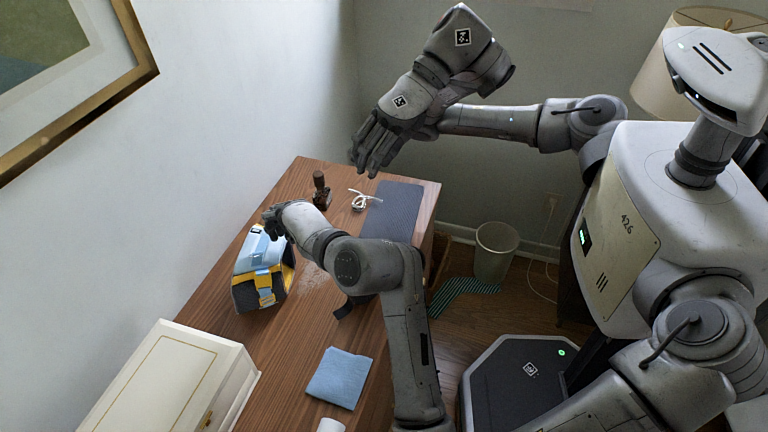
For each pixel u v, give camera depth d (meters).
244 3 0.914
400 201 1.148
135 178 0.737
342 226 1.092
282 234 0.740
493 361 1.410
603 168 0.729
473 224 2.042
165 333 0.741
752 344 0.445
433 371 0.589
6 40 0.483
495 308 1.849
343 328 0.886
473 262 2.030
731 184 0.589
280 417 0.762
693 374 0.460
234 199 1.043
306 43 1.216
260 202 1.166
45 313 0.626
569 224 1.792
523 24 1.338
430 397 0.571
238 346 0.724
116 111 0.671
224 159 0.970
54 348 0.652
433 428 0.551
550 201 1.771
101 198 0.679
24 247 0.576
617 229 0.657
